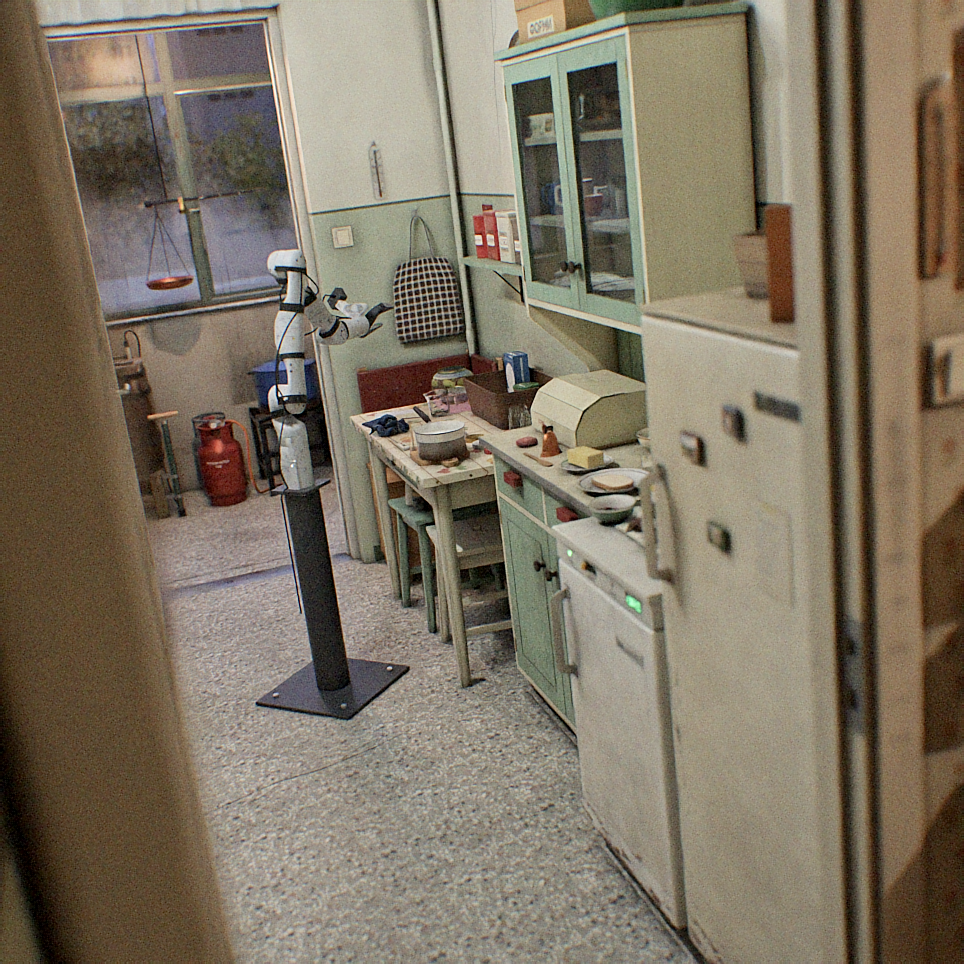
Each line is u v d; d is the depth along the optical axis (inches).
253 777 137.44
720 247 108.54
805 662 69.97
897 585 58.62
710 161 106.22
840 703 62.10
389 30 183.84
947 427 57.96
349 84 183.82
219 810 131.30
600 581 99.80
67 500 11.62
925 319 56.06
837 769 63.19
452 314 196.00
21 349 11.16
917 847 63.21
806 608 68.64
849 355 55.61
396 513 178.04
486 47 168.45
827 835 66.57
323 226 187.64
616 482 114.61
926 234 54.60
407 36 184.92
